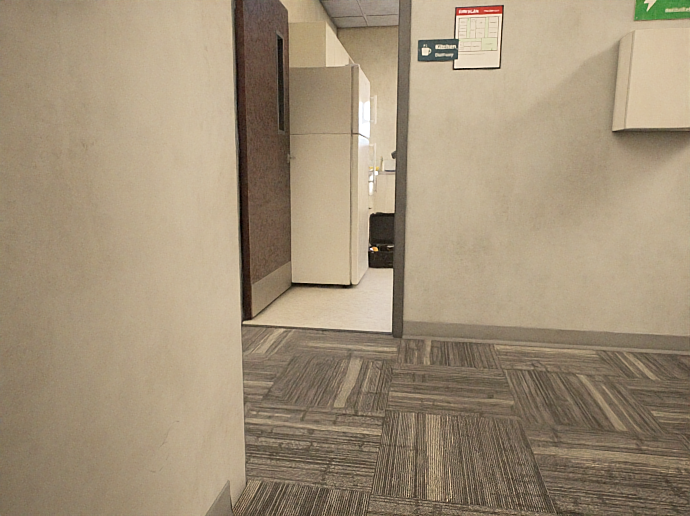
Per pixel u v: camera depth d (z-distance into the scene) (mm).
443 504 1360
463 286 2636
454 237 2602
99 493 776
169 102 946
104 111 758
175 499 1020
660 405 1950
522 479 1473
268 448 1631
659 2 2274
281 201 3559
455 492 1412
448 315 2674
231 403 1305
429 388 2092
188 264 1043
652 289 2484
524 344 2625
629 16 2306
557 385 2129
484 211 2555
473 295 2635
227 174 1230
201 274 1105
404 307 2707
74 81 692
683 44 2142
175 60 963
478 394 2038
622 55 2292
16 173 600
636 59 2180
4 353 591
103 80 753
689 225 2409
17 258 605
